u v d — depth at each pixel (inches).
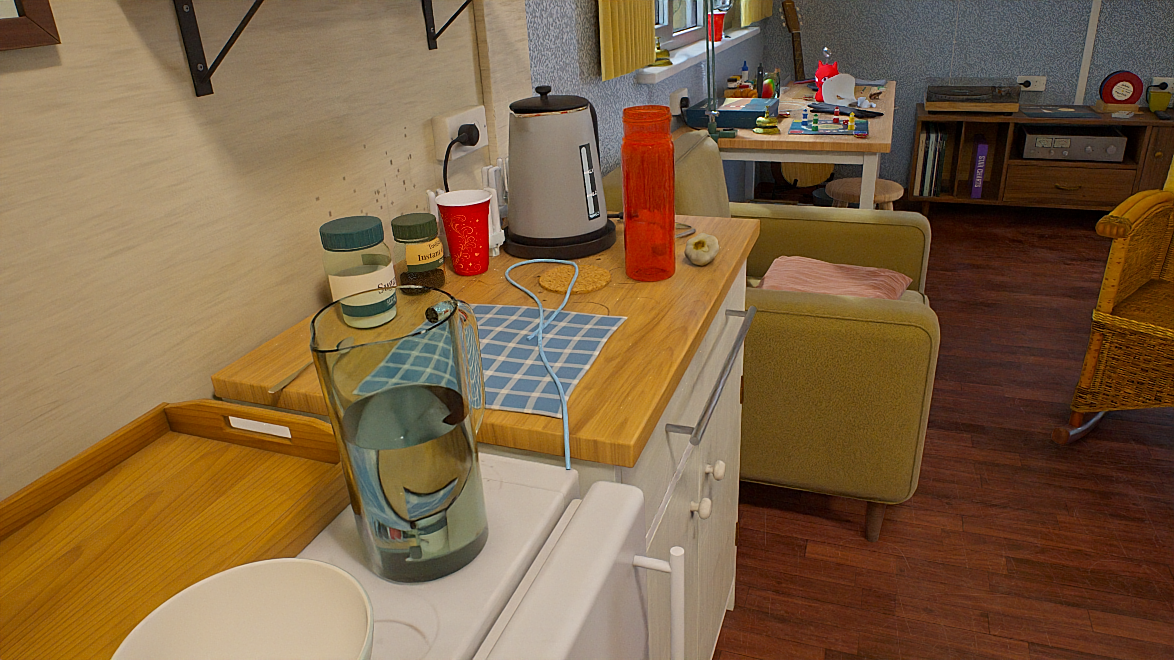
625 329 35.83
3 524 24.38
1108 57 147.26
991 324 111.34
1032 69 152.70
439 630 20.71
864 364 61.69
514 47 57.30
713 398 36.61
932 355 60.34
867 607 63.65
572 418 28.88
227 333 35.38
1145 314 74.69
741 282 50.64
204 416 29.14
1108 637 59.11
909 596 64.47
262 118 36.01
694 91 113.60
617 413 29.04
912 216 82.98
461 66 52.20
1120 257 72.03
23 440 26.86
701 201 71.95
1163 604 61.73
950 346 105.71
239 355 36.21
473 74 53.81
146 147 30.38
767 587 66.41
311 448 27.71
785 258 82.39
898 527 72.49
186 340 33.23
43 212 26.75
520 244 45.19
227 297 35.16
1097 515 72.25
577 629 21.11
